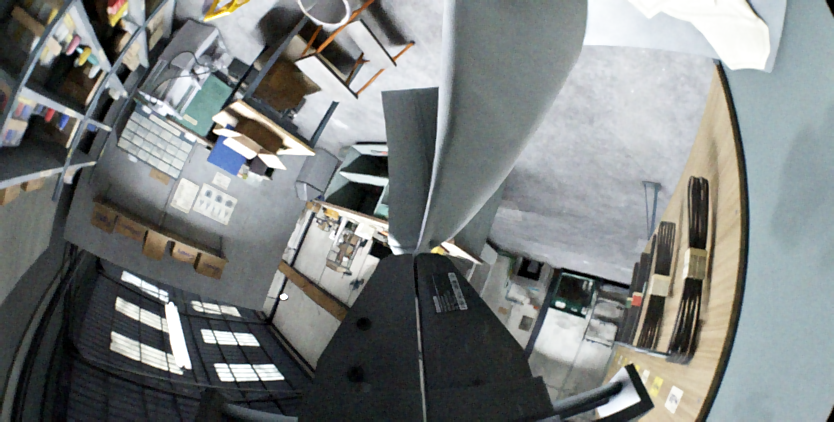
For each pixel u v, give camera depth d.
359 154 3.575
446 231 0.137
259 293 4.235
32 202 0.823
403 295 0.110
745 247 0.249
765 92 0.168
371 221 2.778
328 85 1.438
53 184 1.224
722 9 0.124
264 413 0.068
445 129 0.134
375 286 0.115
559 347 5.257
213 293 3.600
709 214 0.439
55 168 0.718
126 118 2.221
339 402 0.065
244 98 1.301
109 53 1.162
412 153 0.168
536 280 6.200
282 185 4.291
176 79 1.717
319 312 9.745
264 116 1.400
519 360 0.081
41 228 1.093
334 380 0.077
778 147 0.153
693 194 0.436
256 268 4.148
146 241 2.524
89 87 0.933
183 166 2.828
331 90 1.484
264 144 1.556
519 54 0.132
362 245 7.964
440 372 0.080
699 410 0.205
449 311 0.102
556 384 4.919
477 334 0.092
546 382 5.063
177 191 3.003
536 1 0.133
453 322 0.098
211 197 3.416
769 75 0.142
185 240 3.100
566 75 0.154
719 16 0.135
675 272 0.663
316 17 1.143
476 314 0.100
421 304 0.106
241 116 1.484
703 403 0.206
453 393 0.067
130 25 1.047
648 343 0.619
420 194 0.161
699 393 0.233
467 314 0.101
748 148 0.260
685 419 0.232
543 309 5.701
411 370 0.081
